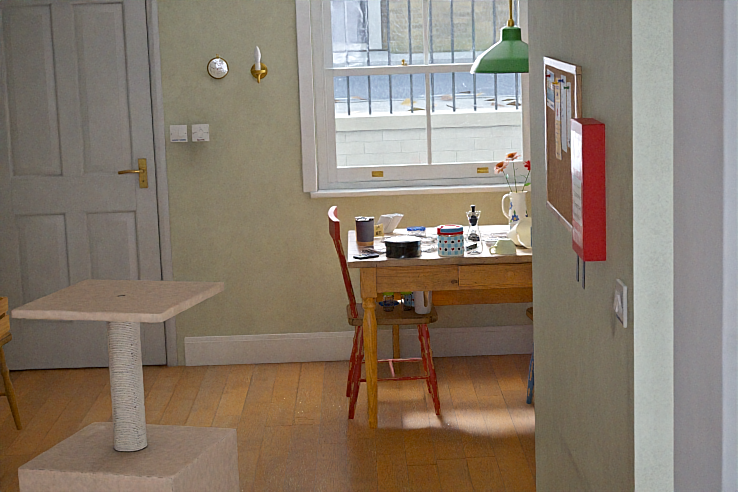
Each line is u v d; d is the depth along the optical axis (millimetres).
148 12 7378
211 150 7505
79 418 6759
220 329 7657
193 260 7596
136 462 3716
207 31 7408
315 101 7545
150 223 7565
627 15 2892
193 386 7256
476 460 5945
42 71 7437
